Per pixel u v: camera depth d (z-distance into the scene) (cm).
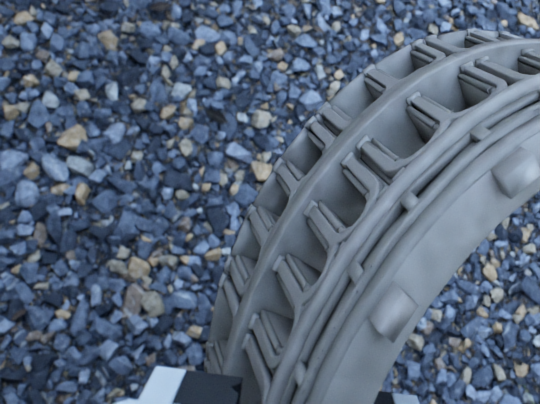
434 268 11.1
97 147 110.3
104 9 120.6
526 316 124.0
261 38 130.1
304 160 15.9
